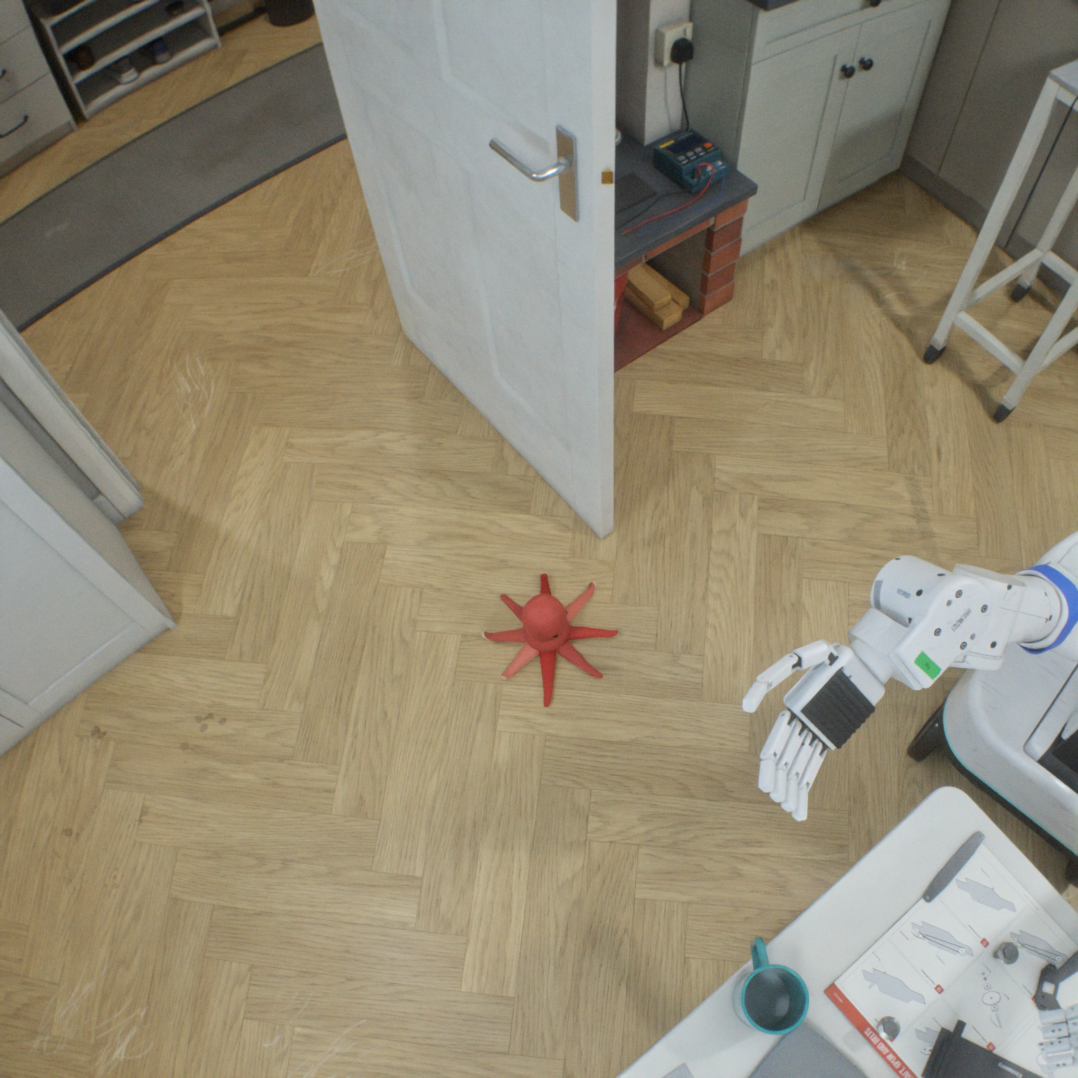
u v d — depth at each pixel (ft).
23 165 8.736
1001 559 6.923
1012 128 7.005
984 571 2.850
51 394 5.509
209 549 6.800
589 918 5.867
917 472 7.197
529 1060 5.533
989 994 3.414
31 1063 5.365
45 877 5.833
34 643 5.500
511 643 6.560
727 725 6.371
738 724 6.375
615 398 7.387
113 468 6.438
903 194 8.470
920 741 5.882
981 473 7.217
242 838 5.990
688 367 7.527
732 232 6.949
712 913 5.897
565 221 4.158
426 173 5.103
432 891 5.903
